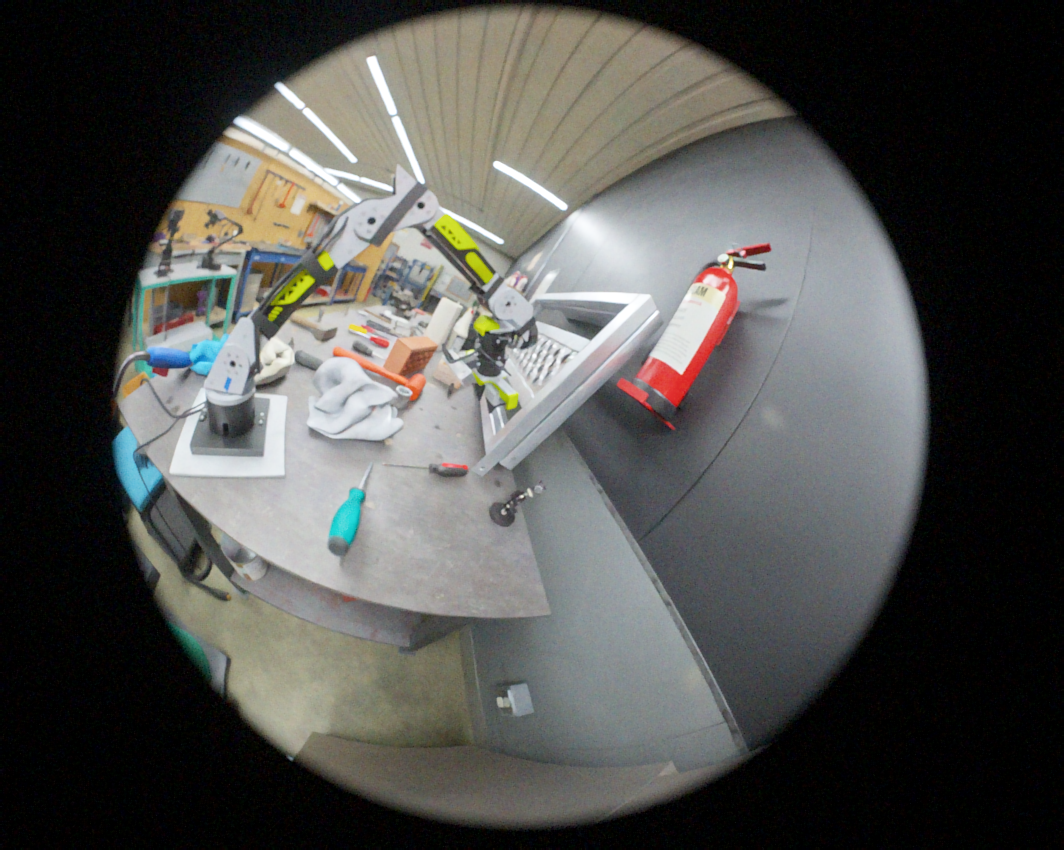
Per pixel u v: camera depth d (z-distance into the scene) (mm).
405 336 1103
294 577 453
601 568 454
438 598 247
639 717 159
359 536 254
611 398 671
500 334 401
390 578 233
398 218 192
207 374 176
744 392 323
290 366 367
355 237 181
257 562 329
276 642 263
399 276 6084
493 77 537
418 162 2374
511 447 524
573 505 628
